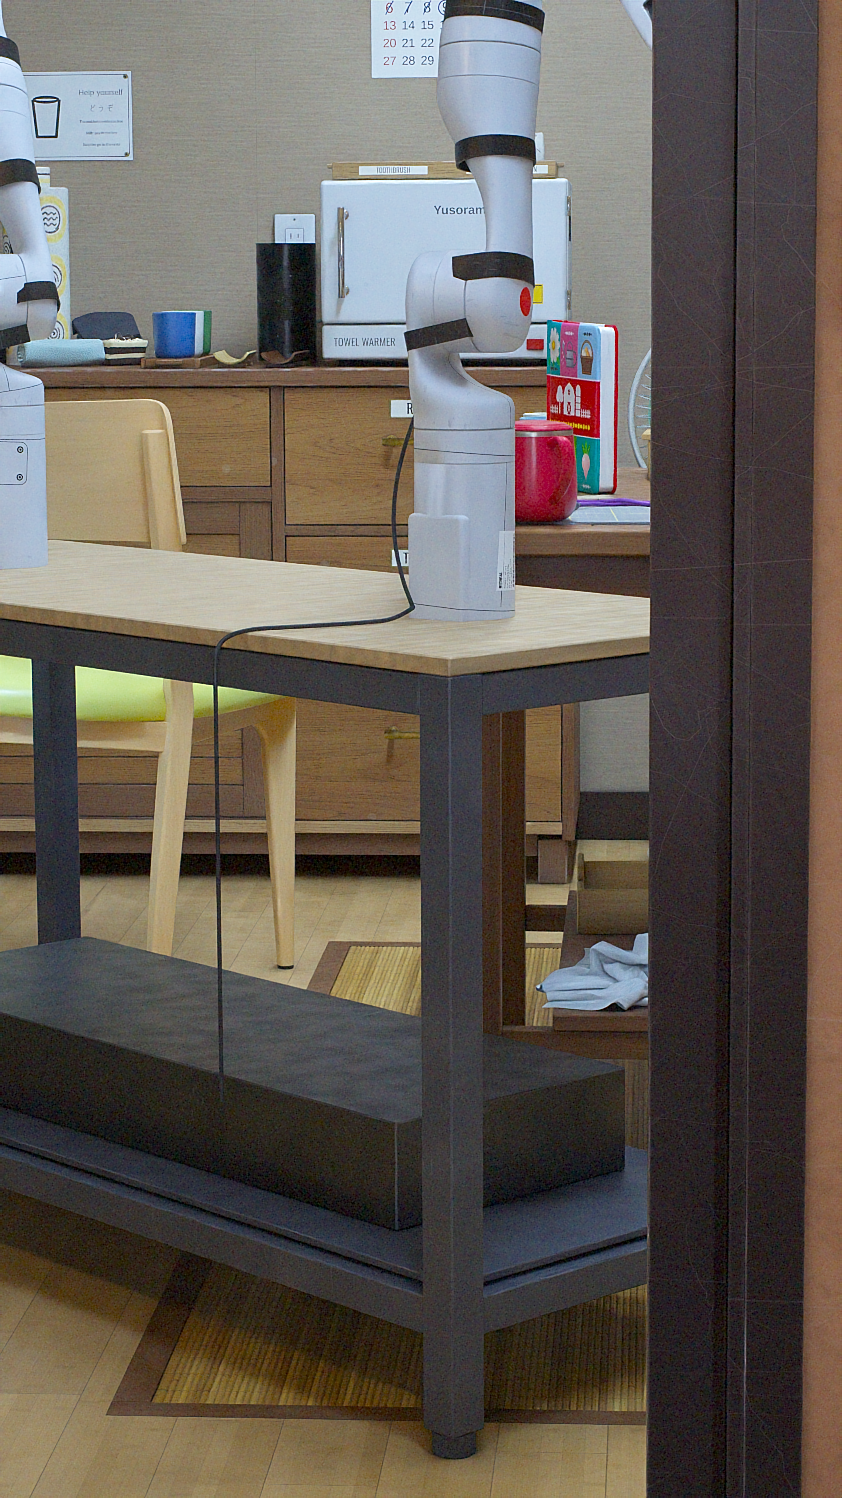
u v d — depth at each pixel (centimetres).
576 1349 306.6
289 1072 309.8
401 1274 283.3
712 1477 106.8
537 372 520.3
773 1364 104.4
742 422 100.2
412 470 525.1
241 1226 299.1
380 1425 286.8
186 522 529.4
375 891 529.5
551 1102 304.8
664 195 100.9
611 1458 278.6
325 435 525.3
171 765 432.3
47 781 383.4
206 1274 330.0
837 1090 103.4
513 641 278.9
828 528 100.8
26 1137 325.4
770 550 100.6
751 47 98.6
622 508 369.2
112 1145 322.3
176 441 527.0
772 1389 104.6
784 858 102.0
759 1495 105.1
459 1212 275.3
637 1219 296.5
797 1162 103.4
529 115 292.5
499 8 290.3
